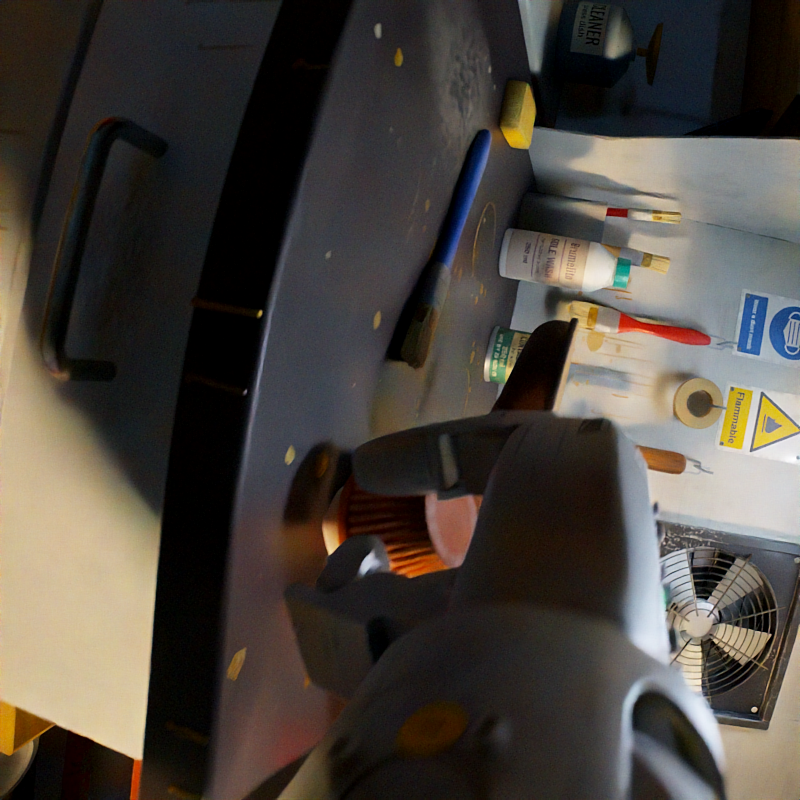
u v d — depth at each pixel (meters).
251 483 0.194
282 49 0.191
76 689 0.234
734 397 0.751
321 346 0.234
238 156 0.191
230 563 0.187
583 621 0.070
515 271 0.608
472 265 0.488
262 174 0.189
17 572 0.240
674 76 0.852
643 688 0.060
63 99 0.252
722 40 0.846
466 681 0.055
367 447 0.186
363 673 0.109
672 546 0.752
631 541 0.094
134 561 0.232
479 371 0.624
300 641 0.122
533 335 0.374
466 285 0.481
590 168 0.661
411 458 0.181
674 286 0.767
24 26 0.255
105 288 0.240
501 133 0.490
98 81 0.247
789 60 0.586
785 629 0.727
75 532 0.237
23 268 0.251
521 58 0.501
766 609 0.784
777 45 0.647
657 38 0.665
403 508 0.243
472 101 0.378
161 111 0.241
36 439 0.241
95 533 0.235
